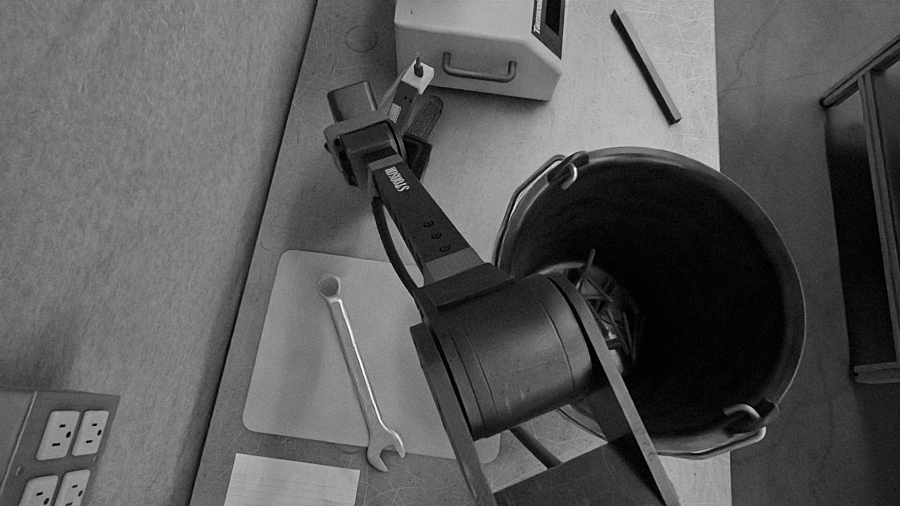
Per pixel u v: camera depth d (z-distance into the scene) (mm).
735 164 1854
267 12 811
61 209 434
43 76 393
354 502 682
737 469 1545
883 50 1677
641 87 895
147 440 630
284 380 723
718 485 706
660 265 691
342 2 924
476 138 852
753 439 468
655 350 714
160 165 579
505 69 796
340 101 636
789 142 1890
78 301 477
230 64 710
